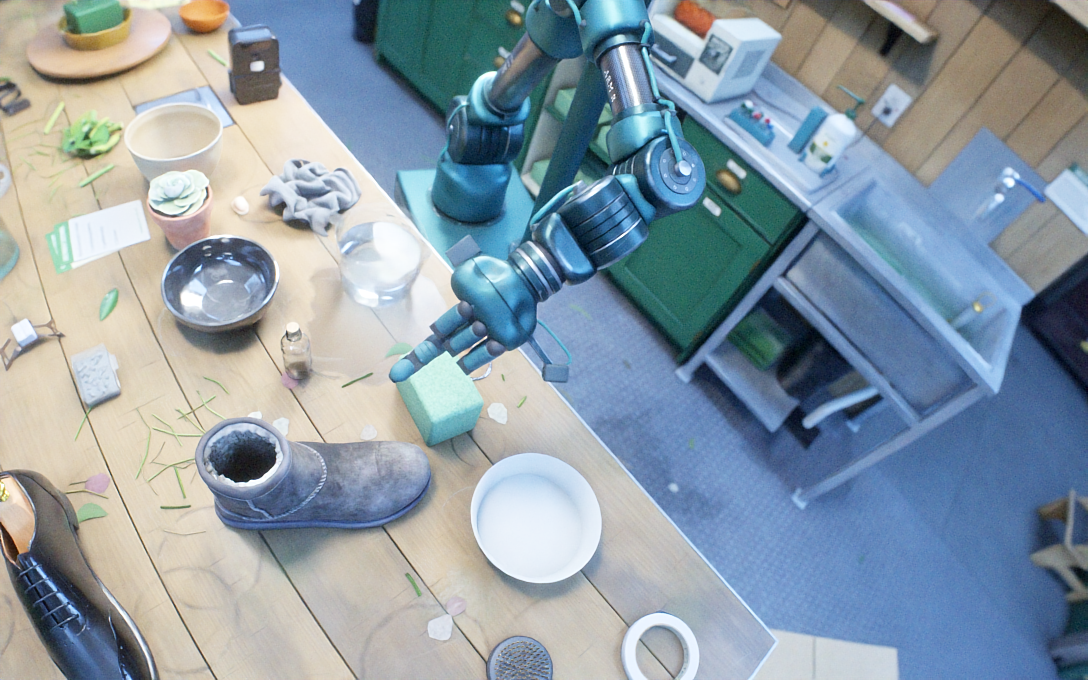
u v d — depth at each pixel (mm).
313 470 575
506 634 629
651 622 669
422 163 2427
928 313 1327
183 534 583
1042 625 1907
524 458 725
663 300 2061
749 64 1569
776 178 1483
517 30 1967
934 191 1653
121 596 524
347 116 2487
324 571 613
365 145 2400
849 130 1433
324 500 584
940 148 1582
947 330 1313
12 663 443
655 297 2084
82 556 515
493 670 591
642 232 542
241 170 927
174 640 518
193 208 740
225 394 697
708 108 1596
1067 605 2009
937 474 2233
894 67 1576
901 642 1711
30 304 672
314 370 755
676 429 1984
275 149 978
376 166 2339
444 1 2188
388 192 2267
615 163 598
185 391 681
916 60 1513
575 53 715
